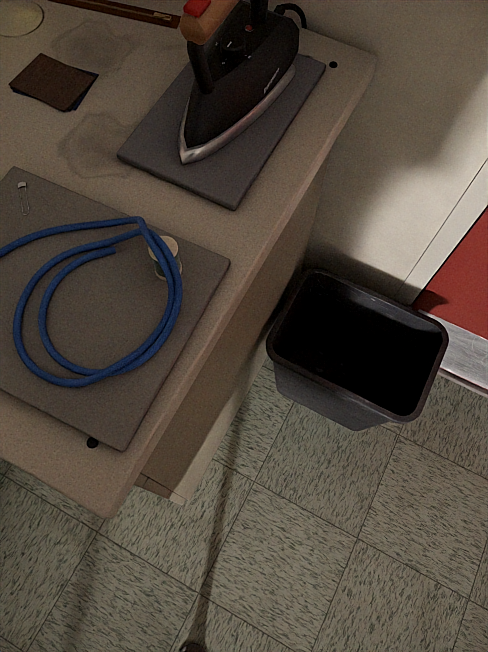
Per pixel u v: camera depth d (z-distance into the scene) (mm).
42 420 503
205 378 769
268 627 1217
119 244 567
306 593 1246
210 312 550
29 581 1247
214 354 749
